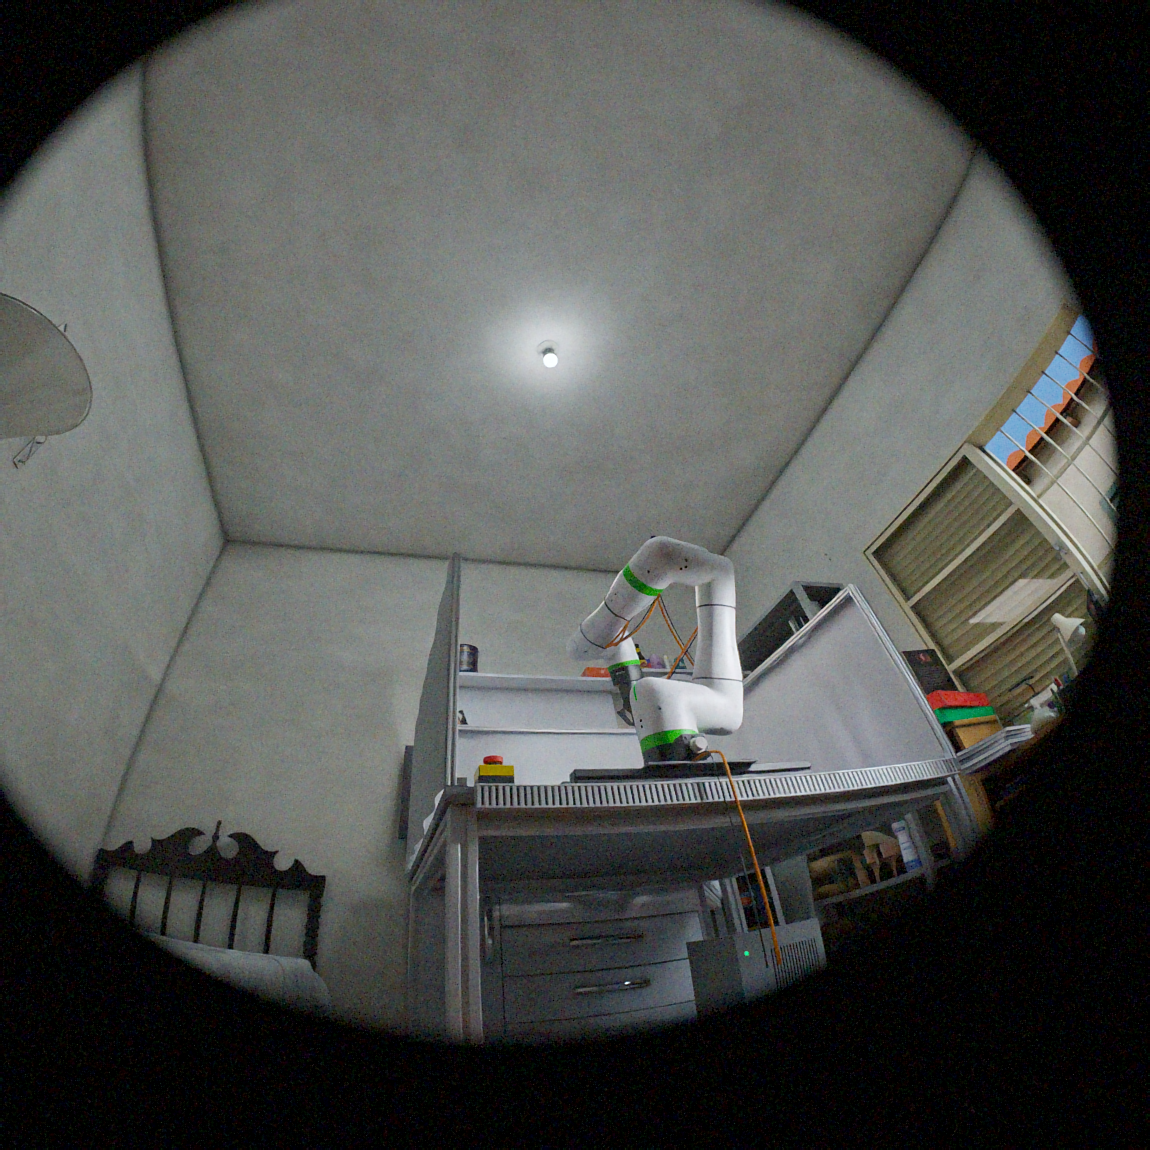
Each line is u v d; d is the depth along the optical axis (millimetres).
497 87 1721
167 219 1962
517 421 2796
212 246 2062
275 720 2539
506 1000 1464
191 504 2775
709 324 2439
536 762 2096
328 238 2081
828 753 1530
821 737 1572
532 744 2154
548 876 1647
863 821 1277
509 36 1600
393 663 2919
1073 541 1542
